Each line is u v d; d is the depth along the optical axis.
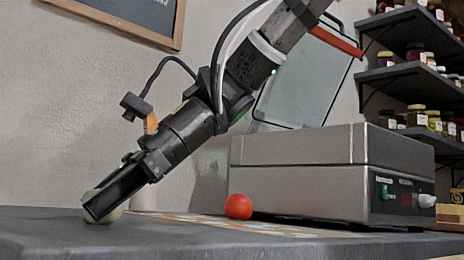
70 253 0.264
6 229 0.337
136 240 0.329
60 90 0.812
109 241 0.309
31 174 0.757
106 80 0.884
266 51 0.476
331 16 1.051
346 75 1.134
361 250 0.509
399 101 1.901
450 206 1.073
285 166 0.849
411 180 0.822
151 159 0.413
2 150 0.728
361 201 0.701
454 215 1.017
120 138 0.892
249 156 0.932
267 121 1.019
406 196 0.796
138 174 0.453
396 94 1.790
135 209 0.779
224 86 0.502
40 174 0.769
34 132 0.769
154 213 0.805
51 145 0.788
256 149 0.919
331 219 0.740
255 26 1.248
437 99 1.820
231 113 0.502
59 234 0.330
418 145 0.871
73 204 0.805
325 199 0.756
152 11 0.976
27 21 0.783
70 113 0.821
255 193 0.894
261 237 0.448
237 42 1.185
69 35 0.838
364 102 1.669
